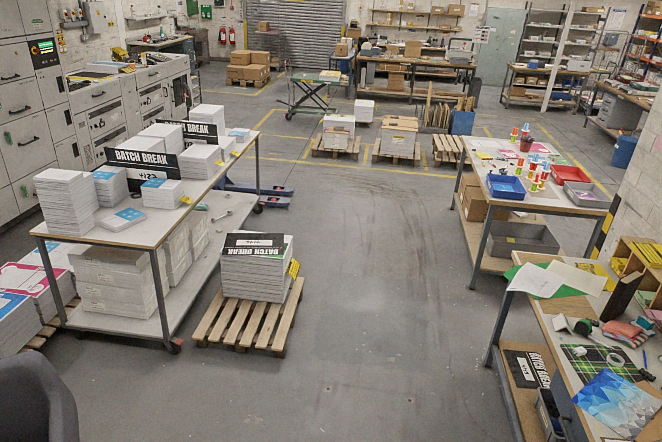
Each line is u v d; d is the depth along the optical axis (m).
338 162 6.162
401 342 3.134
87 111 4.997
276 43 12.252
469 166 6.298
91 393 2.623
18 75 3.932
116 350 2.927
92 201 2.730
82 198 2.465
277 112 8.261
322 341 3.101
